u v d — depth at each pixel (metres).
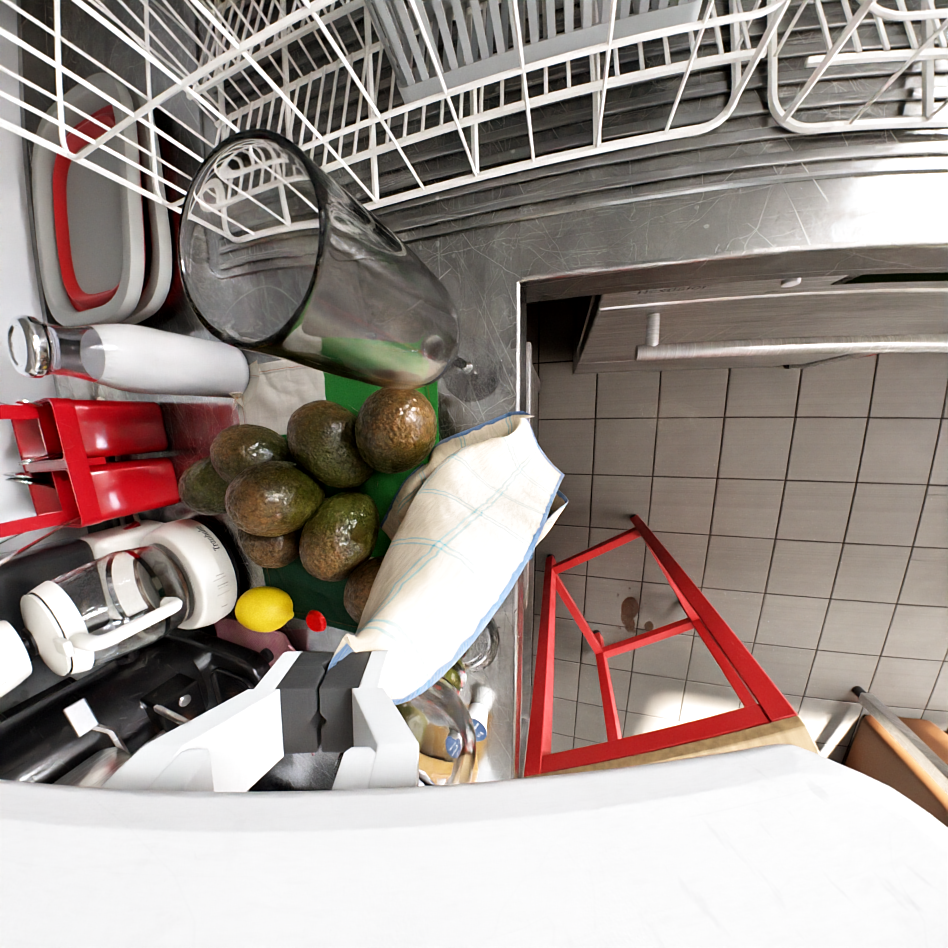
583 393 1.069
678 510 1.048
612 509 1.112
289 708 0.070
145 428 0.387
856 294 0.312
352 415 0.285
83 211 0.352
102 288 0.364
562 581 1.217
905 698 0.929
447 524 0.160
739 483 0.979
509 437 0.254
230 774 0.059
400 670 0.093
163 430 0.407
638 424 1.037
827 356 0.647
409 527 0.161
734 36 0.173
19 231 0.366
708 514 1.023
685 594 0.597
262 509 0.240
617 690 1.234
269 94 0.264
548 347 1.075
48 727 0.297
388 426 0.227
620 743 0.413
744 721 0.349
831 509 0.913
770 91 0.175
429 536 0.147
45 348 0.196
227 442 0.283
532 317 1.071
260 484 0.242
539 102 0.187
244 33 0.240
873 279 0.272
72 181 0.349
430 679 0.101
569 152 0.215
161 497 0.403
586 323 0.566
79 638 0.267
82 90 0.291
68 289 0.372
